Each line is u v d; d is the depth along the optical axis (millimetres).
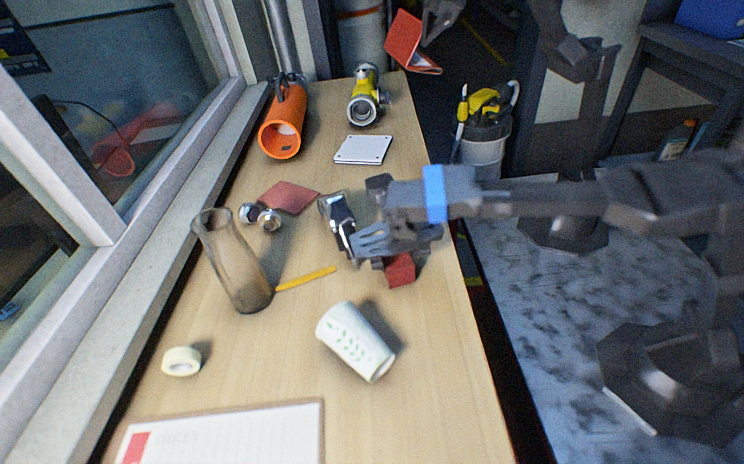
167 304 695
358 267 690
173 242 722
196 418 515
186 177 907
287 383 543
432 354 546
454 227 1180
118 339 558
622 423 566
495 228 928
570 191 404
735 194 328
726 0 1270
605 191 390
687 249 798
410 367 536
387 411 493
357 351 506
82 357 542
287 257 748
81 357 542
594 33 1619
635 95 1814
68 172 571
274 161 1063
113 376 516
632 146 2012
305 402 514
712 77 1260
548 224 856
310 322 620
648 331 588
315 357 569
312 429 483
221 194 966
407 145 1029
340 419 494
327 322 534
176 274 689
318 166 1008
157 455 484
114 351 542
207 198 835
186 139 964
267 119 1001
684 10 1443
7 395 452
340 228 668
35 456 441
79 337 561
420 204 436
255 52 1408
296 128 995
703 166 367
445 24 575
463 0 516
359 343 509
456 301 612
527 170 2129
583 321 703
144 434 508
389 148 1030
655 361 551
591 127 693
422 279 657
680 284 735
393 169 945
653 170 396
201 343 617
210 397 542
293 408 507
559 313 723
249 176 1017
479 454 441
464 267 1784
